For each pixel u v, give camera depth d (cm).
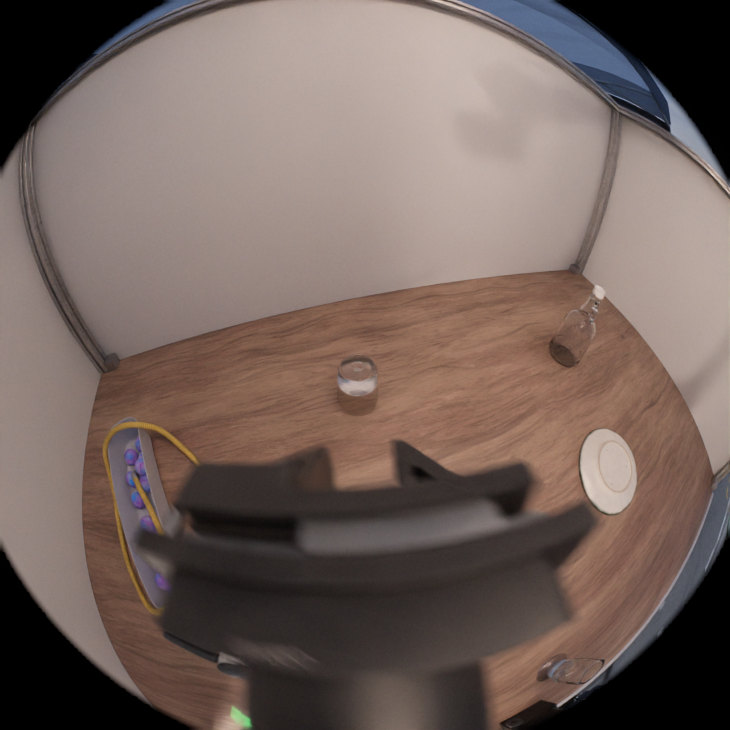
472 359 65.3
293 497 5.7
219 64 24.5
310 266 67.9
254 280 65.3
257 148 42.7
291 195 53.1
